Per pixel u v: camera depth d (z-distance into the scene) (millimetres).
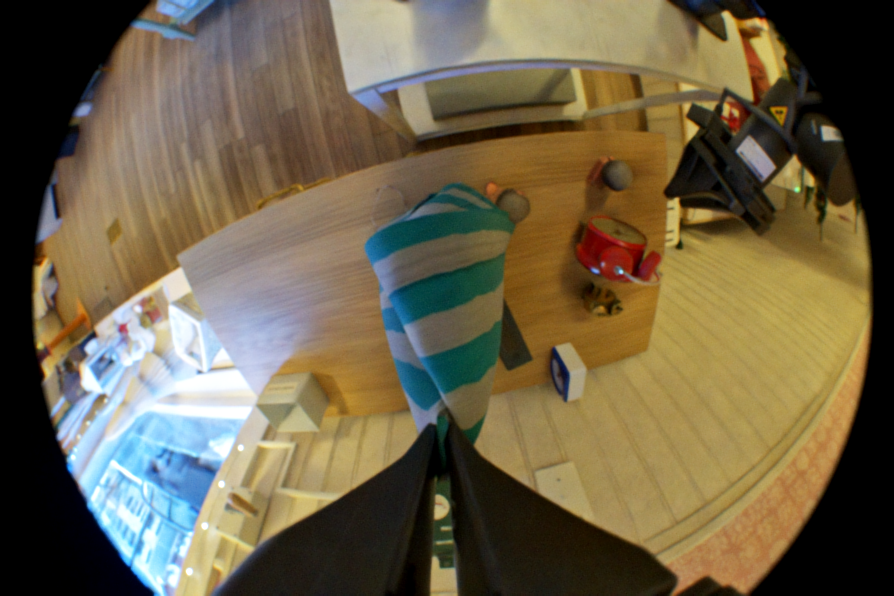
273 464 462
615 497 301
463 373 93
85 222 839
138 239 1064
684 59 215
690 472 275
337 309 428
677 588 127
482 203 215
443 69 253
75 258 933
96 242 961
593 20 208
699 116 174
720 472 243
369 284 412
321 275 400
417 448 64
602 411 455
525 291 433
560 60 246
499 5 206
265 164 1035
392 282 101
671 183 233
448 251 106
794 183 328
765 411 270
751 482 185
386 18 210
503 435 471
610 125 1039
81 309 1193
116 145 699
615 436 398
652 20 191
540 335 475
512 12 211
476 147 331
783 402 253
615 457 362
